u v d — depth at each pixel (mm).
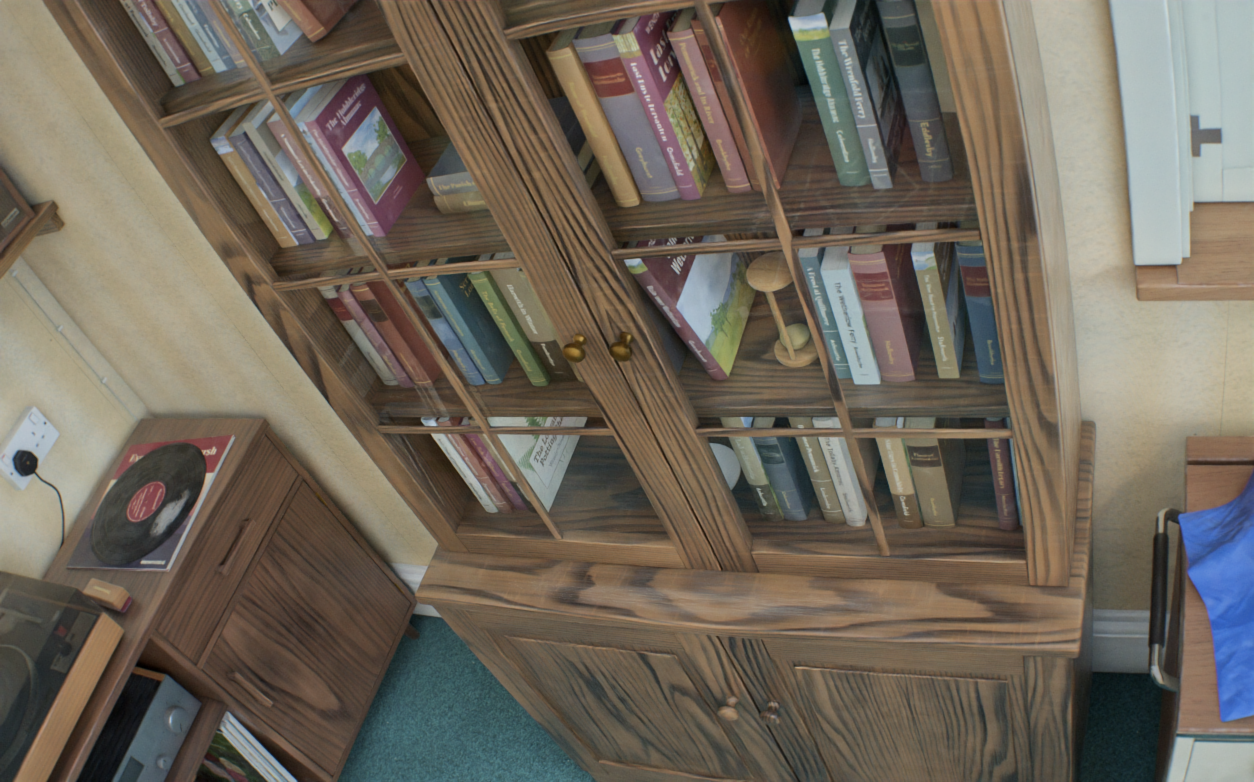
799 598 1343
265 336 1866
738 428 1176
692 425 1194
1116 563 1610
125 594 1782
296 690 2081
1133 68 961
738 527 1320
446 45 881
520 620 1546
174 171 1119
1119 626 1713
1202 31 1002
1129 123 1011
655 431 1218
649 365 1132
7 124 1614
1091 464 1304
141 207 1682
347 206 1090
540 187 981
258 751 2021
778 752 1650
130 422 2202
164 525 1894
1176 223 1082
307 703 2108
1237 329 1177
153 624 1754
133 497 1996
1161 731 1428
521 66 883
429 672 2424
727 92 838
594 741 1867
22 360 1944
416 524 2237
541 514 1446
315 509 2146
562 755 2154
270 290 1239
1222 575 1079
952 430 1066
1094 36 967
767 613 1346
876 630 1271
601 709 1732
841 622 1297
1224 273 1090
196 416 2192
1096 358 1301
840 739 1550
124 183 1645
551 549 1509
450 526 1555
